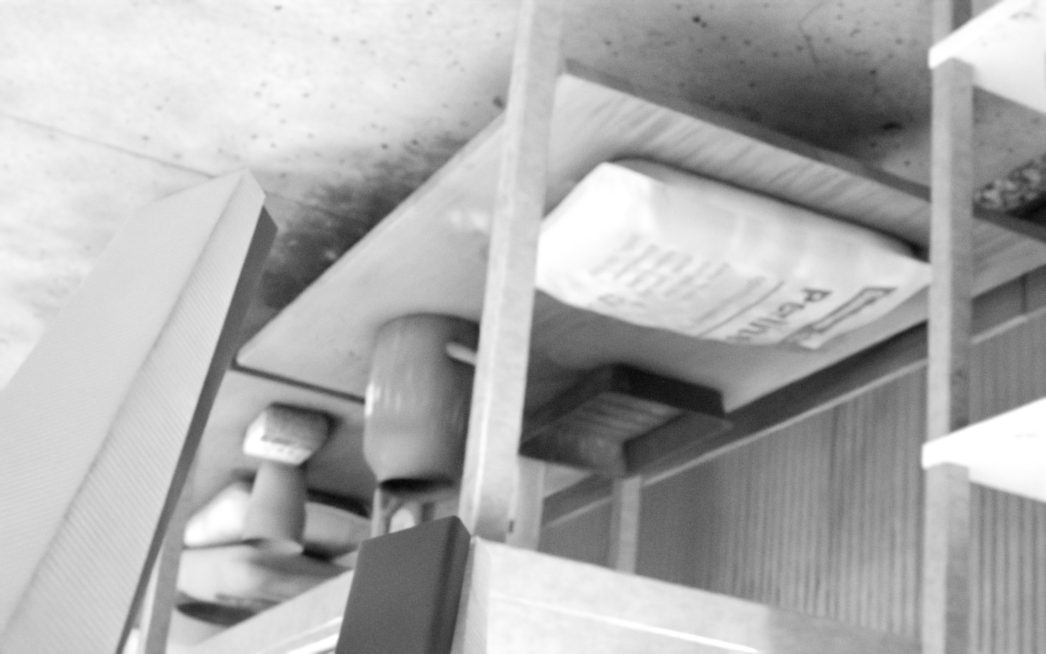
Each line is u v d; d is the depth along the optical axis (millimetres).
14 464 67
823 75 2213
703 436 2692
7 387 74
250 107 2453
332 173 2616
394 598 92
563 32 2186
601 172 1965
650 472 3326
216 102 2449
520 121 1729
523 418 2853
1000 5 1704
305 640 1753
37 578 58
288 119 2474
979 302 2550
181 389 71
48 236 2944
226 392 2891
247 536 3112
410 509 3245
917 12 2059
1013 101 2219
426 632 89
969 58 1766
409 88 2357
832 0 2057
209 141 2561
